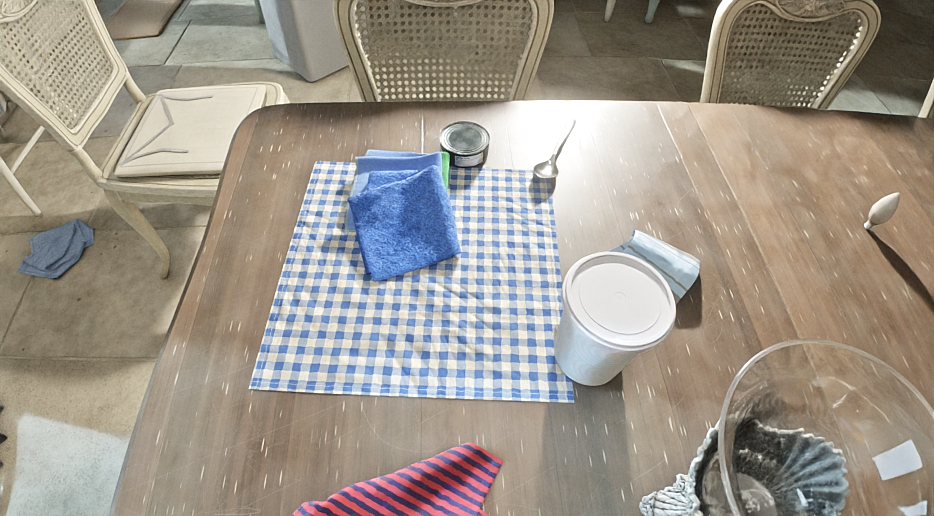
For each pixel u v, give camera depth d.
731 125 0.913
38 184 1.788
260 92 1.367
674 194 0.796
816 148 0.887
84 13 1.149
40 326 1.423
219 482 0.515
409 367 0.604
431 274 0.687
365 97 1.059
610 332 0.485
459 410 0.575
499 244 0.722
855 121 0.948
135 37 2.418
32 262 1.548
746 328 0.651
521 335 0.635
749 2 0.944
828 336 0.646
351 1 0.914
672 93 2.230
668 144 0.870
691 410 0.582
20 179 1.803
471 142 0.810
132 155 1.200
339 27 0.944
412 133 0.865
